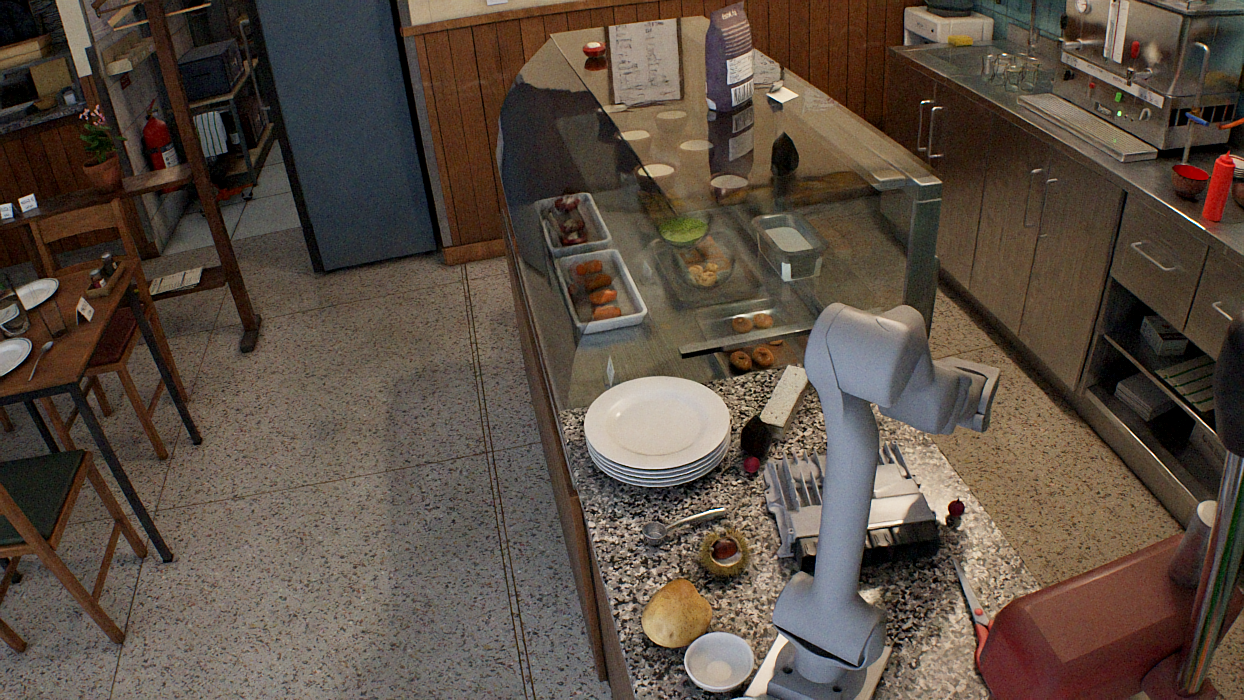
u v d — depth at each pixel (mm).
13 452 2914
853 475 679
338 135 3533
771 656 921
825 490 715
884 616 811
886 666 898
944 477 1144
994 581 977
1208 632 319
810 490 1134
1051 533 2186
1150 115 2150
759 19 3511
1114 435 2411
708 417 1234
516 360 3166
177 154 4812
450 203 3695
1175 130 2118
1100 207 2203
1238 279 1713
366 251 3862
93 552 2433
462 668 2033
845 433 659
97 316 2203
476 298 3581
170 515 2572
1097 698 390
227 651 2098
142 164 4202
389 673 2029
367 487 2636
